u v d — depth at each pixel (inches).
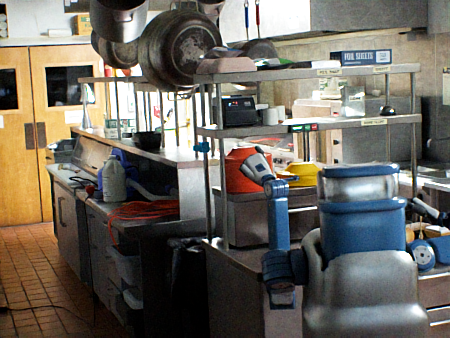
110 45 183.76
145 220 176.01
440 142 260.12
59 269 283.91
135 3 176.55
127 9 175.41
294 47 359.31
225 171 147.59
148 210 188.58
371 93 298.88
